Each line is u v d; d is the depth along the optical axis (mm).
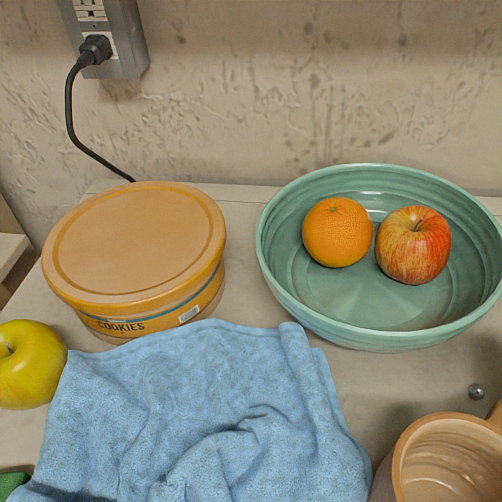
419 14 440
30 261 770
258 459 323
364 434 354
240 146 586
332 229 424
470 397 371
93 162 647
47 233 783
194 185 615
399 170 489
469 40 449
